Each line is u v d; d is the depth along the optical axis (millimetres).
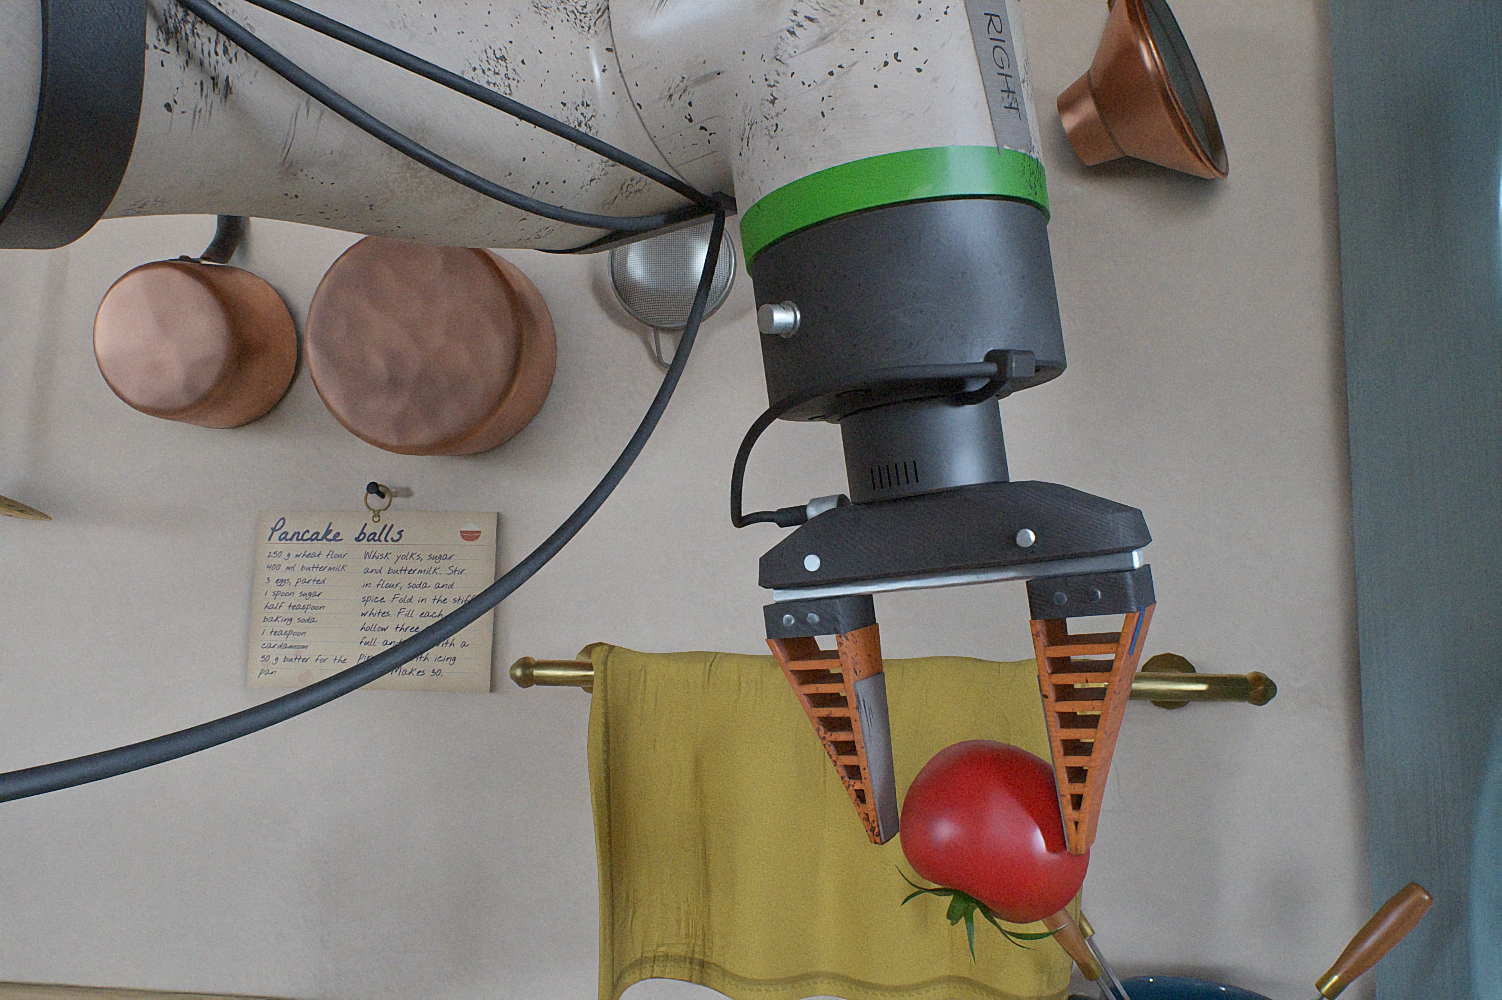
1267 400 576
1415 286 482
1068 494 316
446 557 608
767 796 510
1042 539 311
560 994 582
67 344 656
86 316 657
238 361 582
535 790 595
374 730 609
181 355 580
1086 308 593
